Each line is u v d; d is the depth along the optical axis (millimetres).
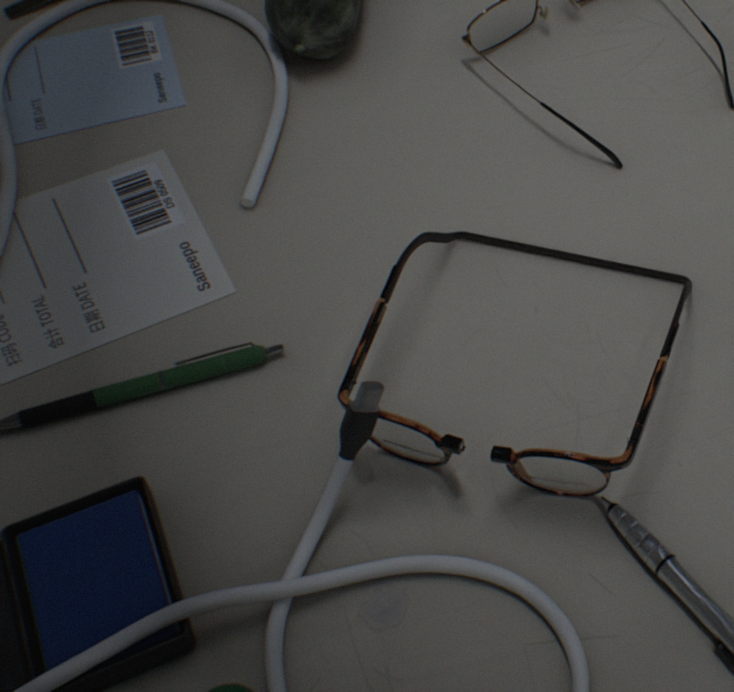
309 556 701
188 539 713
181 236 830
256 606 691
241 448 744
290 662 674
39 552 694
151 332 790
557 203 848
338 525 717
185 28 940
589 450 743
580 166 867
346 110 895
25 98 897
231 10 939
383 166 866
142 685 668
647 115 894
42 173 861
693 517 719
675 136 883
